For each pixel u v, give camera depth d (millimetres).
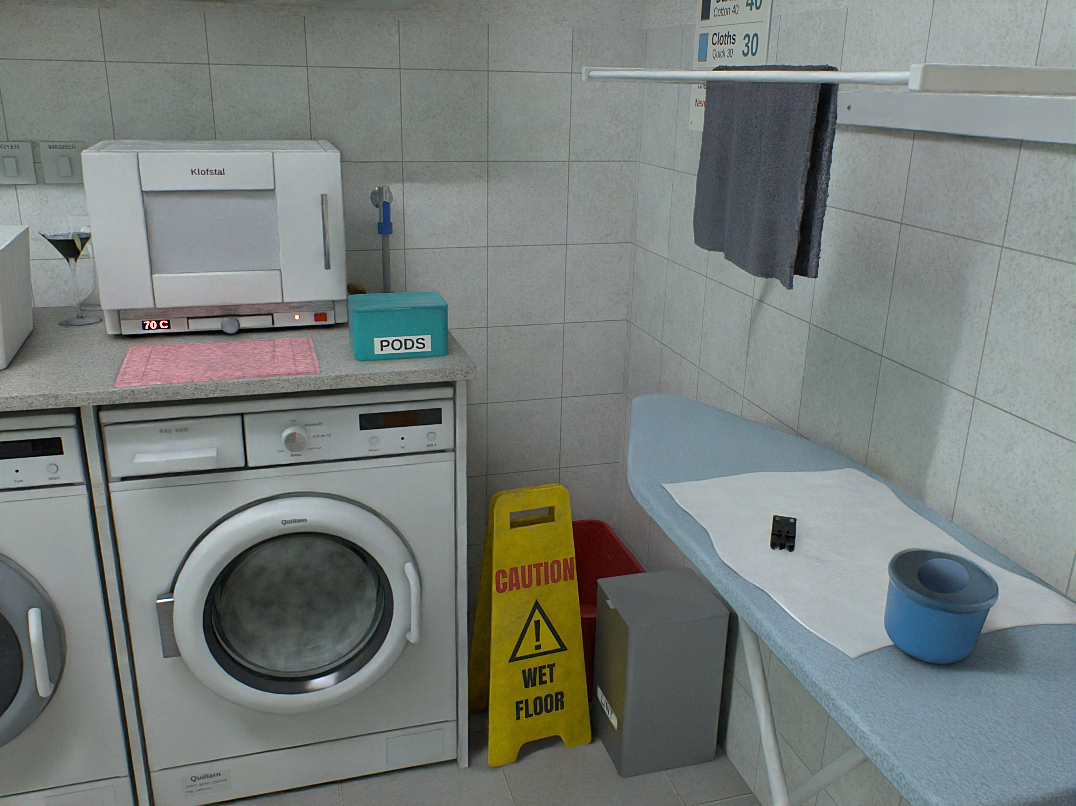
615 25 2162
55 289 2004
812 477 1319
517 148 2189
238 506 1660
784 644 932
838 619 970
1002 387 1185
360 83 2045
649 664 1875
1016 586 1043
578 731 2037
